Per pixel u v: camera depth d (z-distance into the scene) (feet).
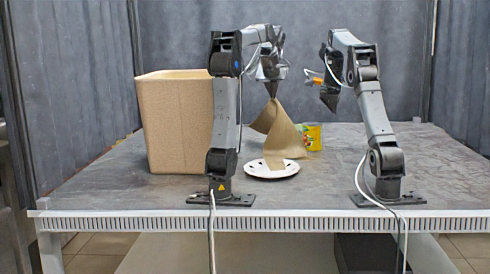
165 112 4.198
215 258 5.788
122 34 6.303
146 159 5.055
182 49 6.634
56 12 4.388
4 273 4.195
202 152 4.291
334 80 4.731
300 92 6.595
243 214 3.434
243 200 3.612
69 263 7.225
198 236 6.433
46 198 3.697
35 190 3.650
